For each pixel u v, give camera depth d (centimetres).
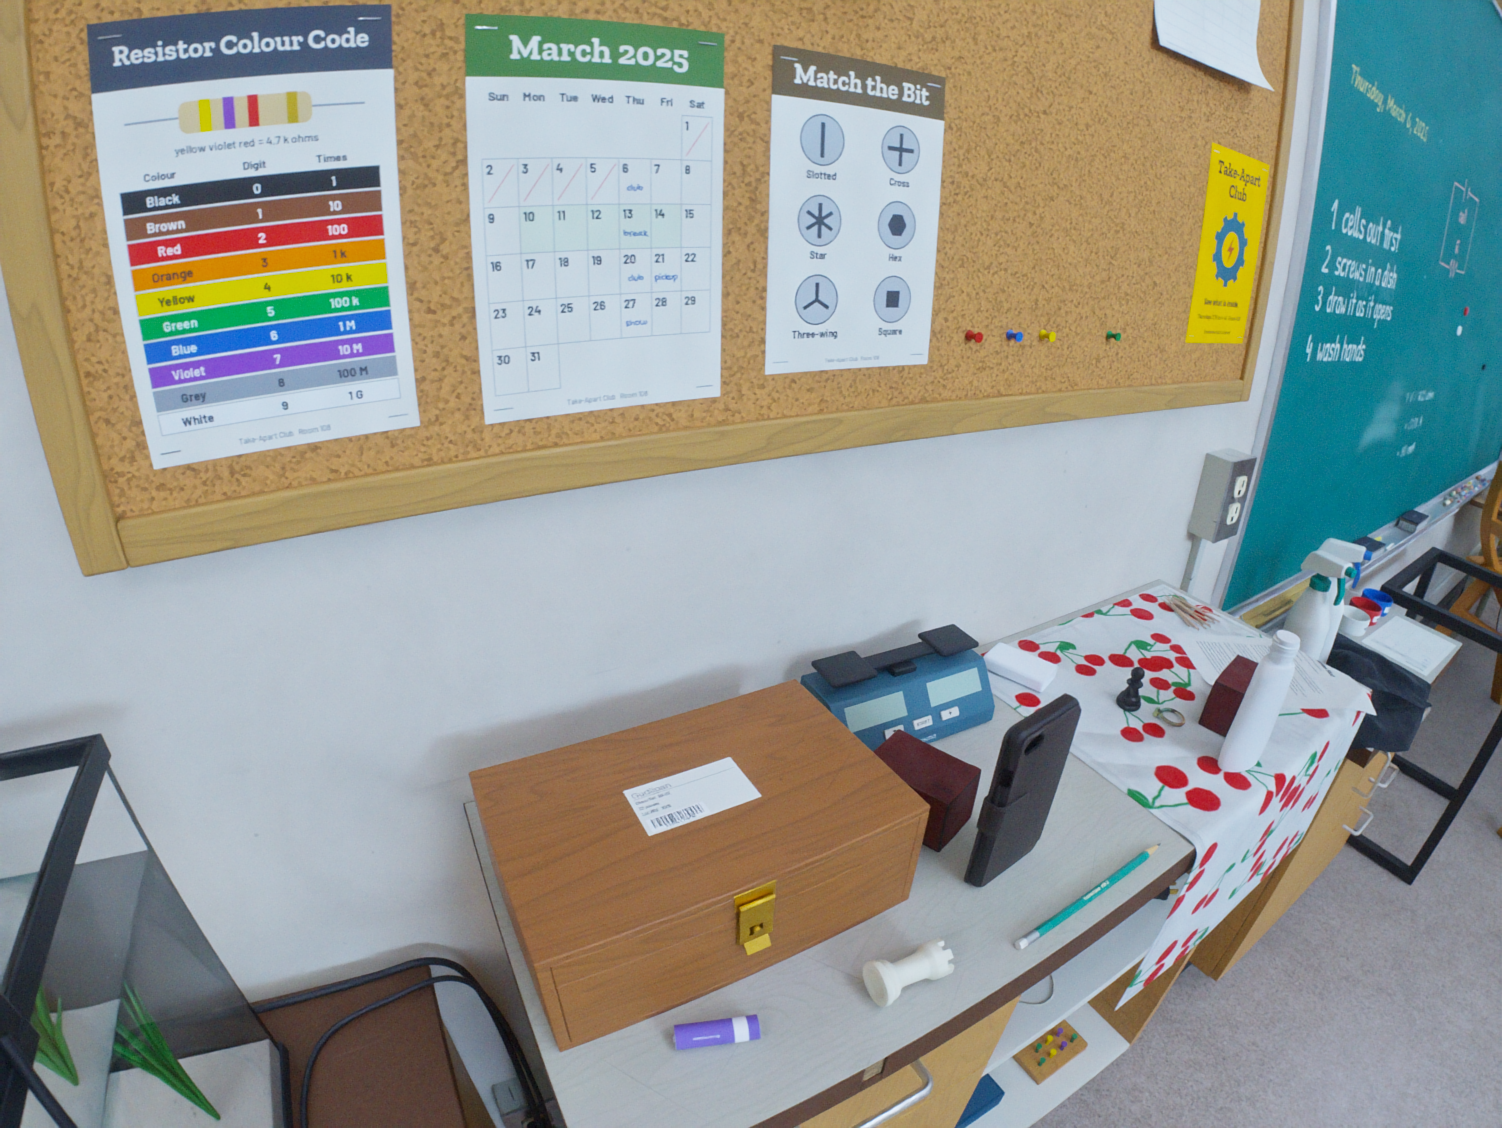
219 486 36.9
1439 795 162.7
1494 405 183.3
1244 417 89.9
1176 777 57.1
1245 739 55.2
